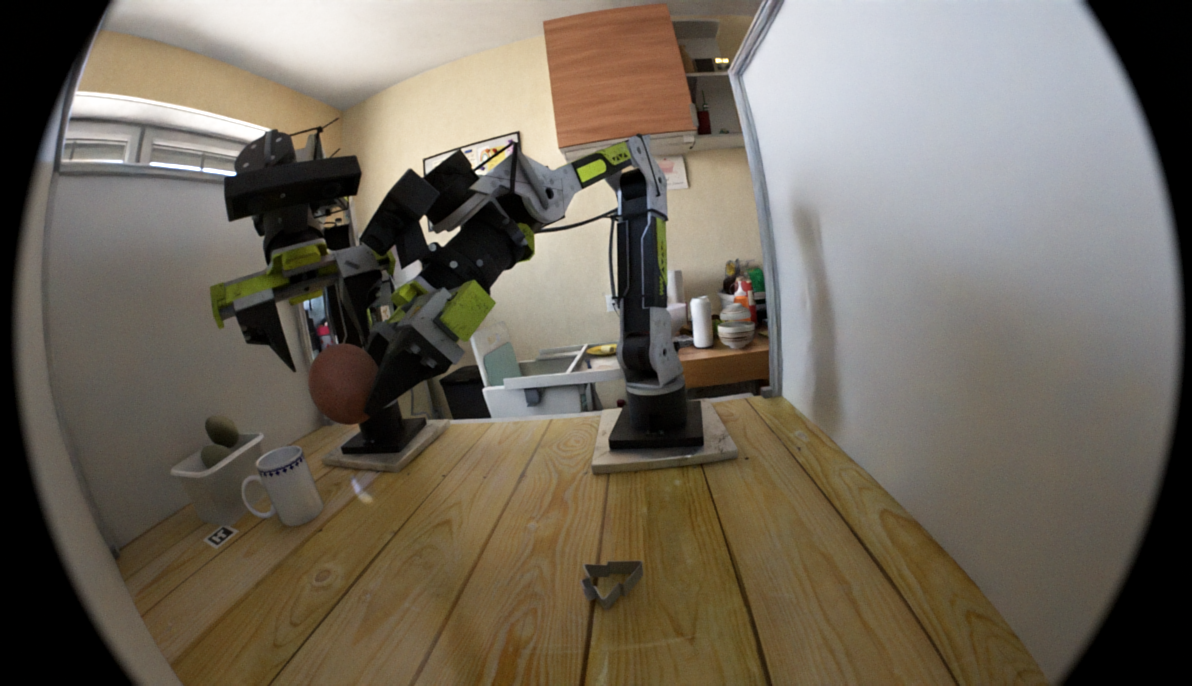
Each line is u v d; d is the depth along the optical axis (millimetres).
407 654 182
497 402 1144
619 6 1392
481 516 392
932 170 192
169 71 411
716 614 216
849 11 206
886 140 240
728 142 1499
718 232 1672
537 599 258
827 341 440
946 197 184
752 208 1632
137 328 253
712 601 230
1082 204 52
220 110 820
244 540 271
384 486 465
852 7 198
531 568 299
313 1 753
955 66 120
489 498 433
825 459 393
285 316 671
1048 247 90
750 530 307
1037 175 85
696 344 1135
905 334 269
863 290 338
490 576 288
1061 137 53
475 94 1673
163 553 158
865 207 306
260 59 894
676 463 459
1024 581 69
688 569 274
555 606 248
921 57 150
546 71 1616
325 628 185
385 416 584
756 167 568
